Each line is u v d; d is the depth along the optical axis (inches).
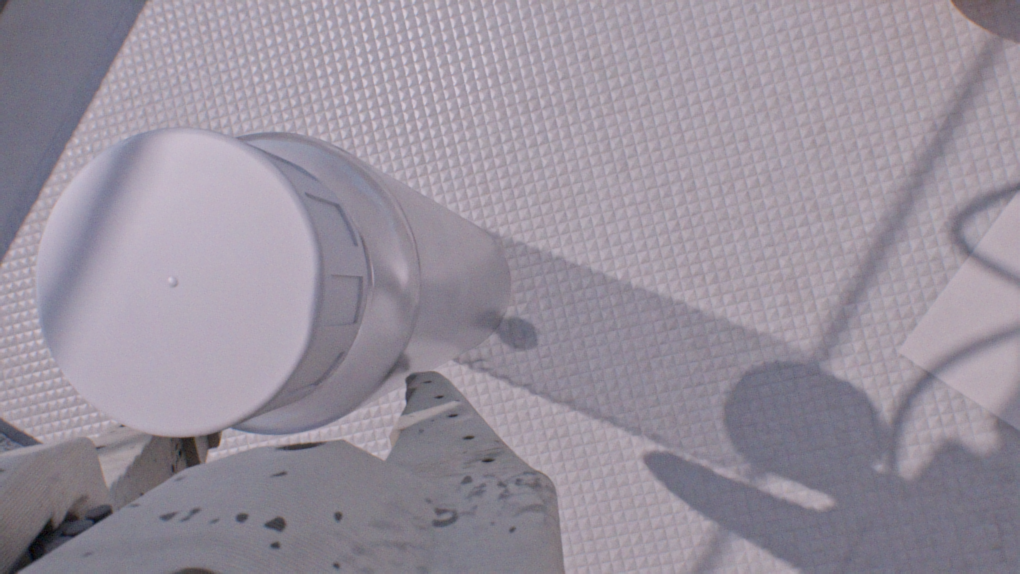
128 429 4.18
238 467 2.05
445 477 2.68
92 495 2.77
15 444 10.61
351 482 2.13
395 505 2.13
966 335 8.81
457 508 2.23
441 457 3.09
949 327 8.84
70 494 2.57
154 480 3.80
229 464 2.08
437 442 3.33
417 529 2.08
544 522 2.14
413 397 4.15
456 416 3.75
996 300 8.76
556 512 2.30
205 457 4.78
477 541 2.03
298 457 2.12
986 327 8.78
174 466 4.25
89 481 2.76
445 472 2.83
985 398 8.77
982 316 8.78
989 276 8.78
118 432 4.14
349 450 2.29
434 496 2.29
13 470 2.23
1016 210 8.74
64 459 2.57
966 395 8.81
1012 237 8.74
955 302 8.83
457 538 2.06
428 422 3.66
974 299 8.80
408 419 3.75
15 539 2.13
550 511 2.24
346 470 2.17
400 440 3.42
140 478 3.58
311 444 2.37
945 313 8.85
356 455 2.28
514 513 2.16
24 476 2.25
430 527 2.12
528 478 2.37
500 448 3.14
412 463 3.05
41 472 2.37
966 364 8.81
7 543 2.08
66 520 2.67
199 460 4.59
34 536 2.25
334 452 2.23
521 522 2.10
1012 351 8.73
